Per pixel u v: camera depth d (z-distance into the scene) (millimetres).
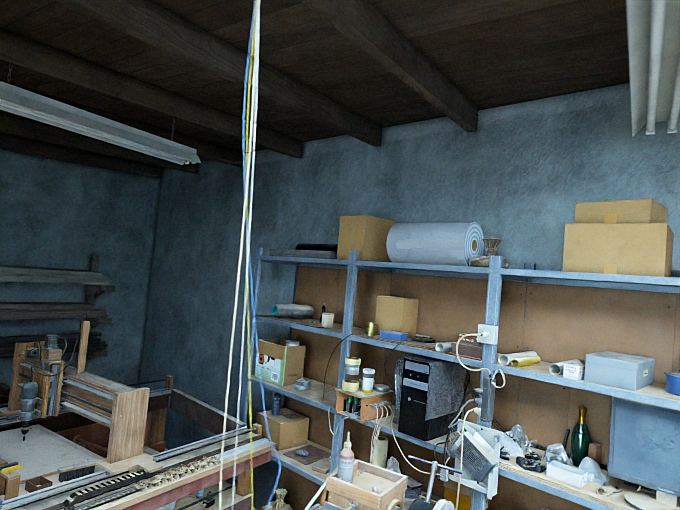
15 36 2144
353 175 3554
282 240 4058
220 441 2895
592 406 2274
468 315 2766
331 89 2658
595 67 2172
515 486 2487
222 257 4676
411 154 3200
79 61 2388
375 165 3413
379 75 2411
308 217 3857
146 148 2790
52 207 4745
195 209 5134
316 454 3281
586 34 1867
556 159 2533
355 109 3005
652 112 1619
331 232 3657
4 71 2654
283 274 4006
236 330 4395
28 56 2193
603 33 1852
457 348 2215
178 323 5150
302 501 3552
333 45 2091
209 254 4848
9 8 1912
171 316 5272
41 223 4666
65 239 4867
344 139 3657
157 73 2555
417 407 2430
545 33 1877
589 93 2449
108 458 2370
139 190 5550
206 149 4163
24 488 2247
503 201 2716
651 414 1853
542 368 2214
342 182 3627
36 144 4536
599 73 2237
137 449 2485
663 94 1576
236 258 4508
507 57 2117
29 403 2600
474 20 1805
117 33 2088
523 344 2529
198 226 5055
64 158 4760
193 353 4877
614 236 1969
